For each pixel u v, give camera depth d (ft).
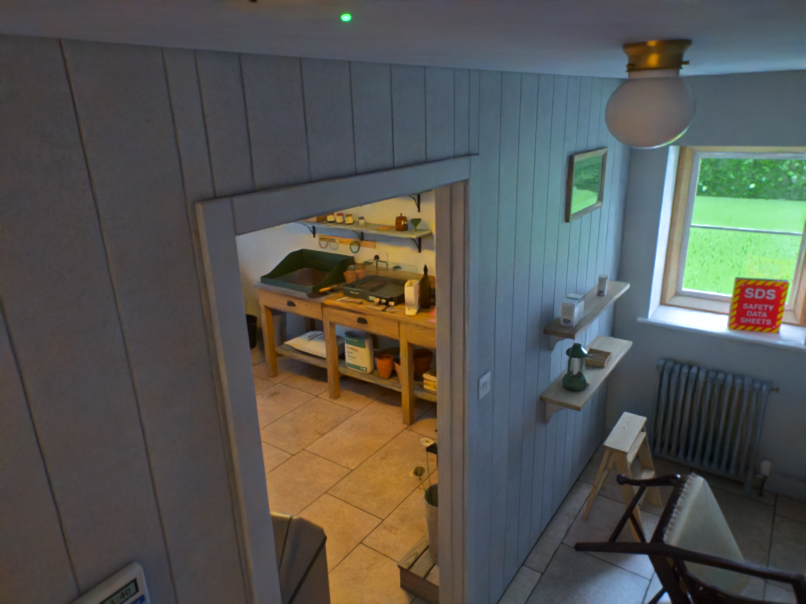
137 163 3.007
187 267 3.355
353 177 4.352
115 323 3.053
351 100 4.283
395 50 3.542
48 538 2.959
